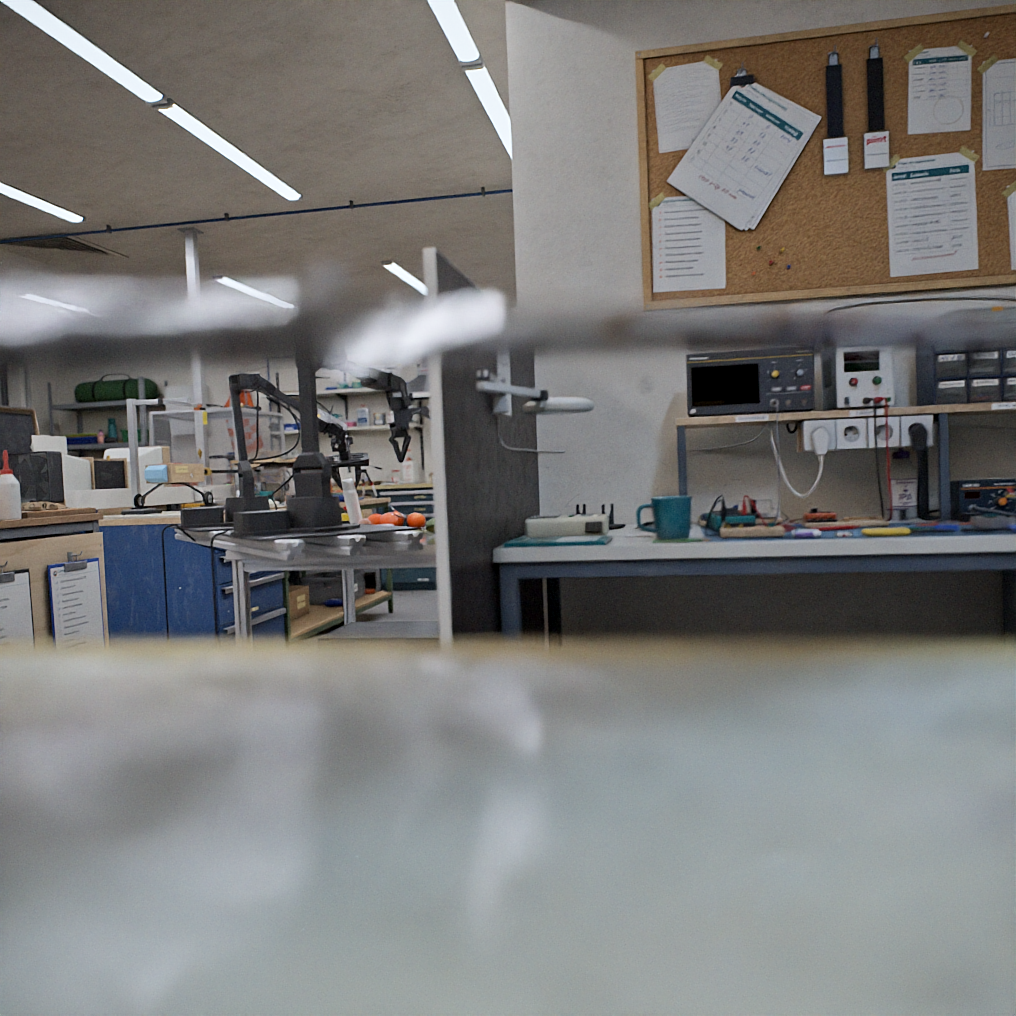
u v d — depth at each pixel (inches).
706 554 68.25
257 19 109.49
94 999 6.08
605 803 9.29
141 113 135.56
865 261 90.95
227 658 17.88
